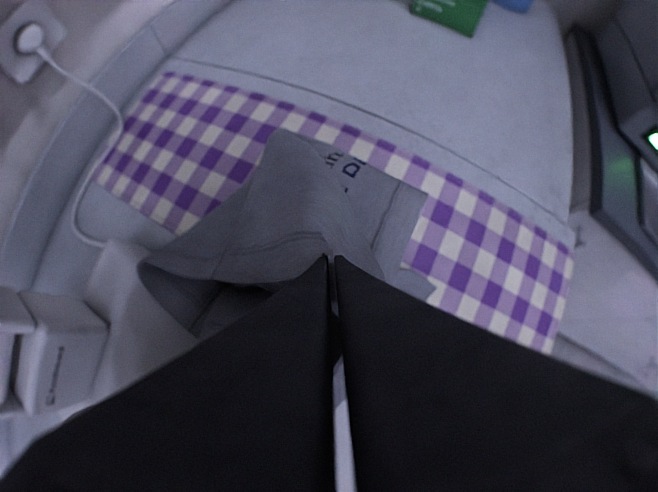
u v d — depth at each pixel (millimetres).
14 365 111
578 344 1101
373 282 73
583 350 1092
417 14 379
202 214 300
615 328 631
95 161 320
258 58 353
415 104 333
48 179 262
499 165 315
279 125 323
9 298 108
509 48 372
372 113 329
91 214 304
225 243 225
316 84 339
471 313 277
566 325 888
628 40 256
